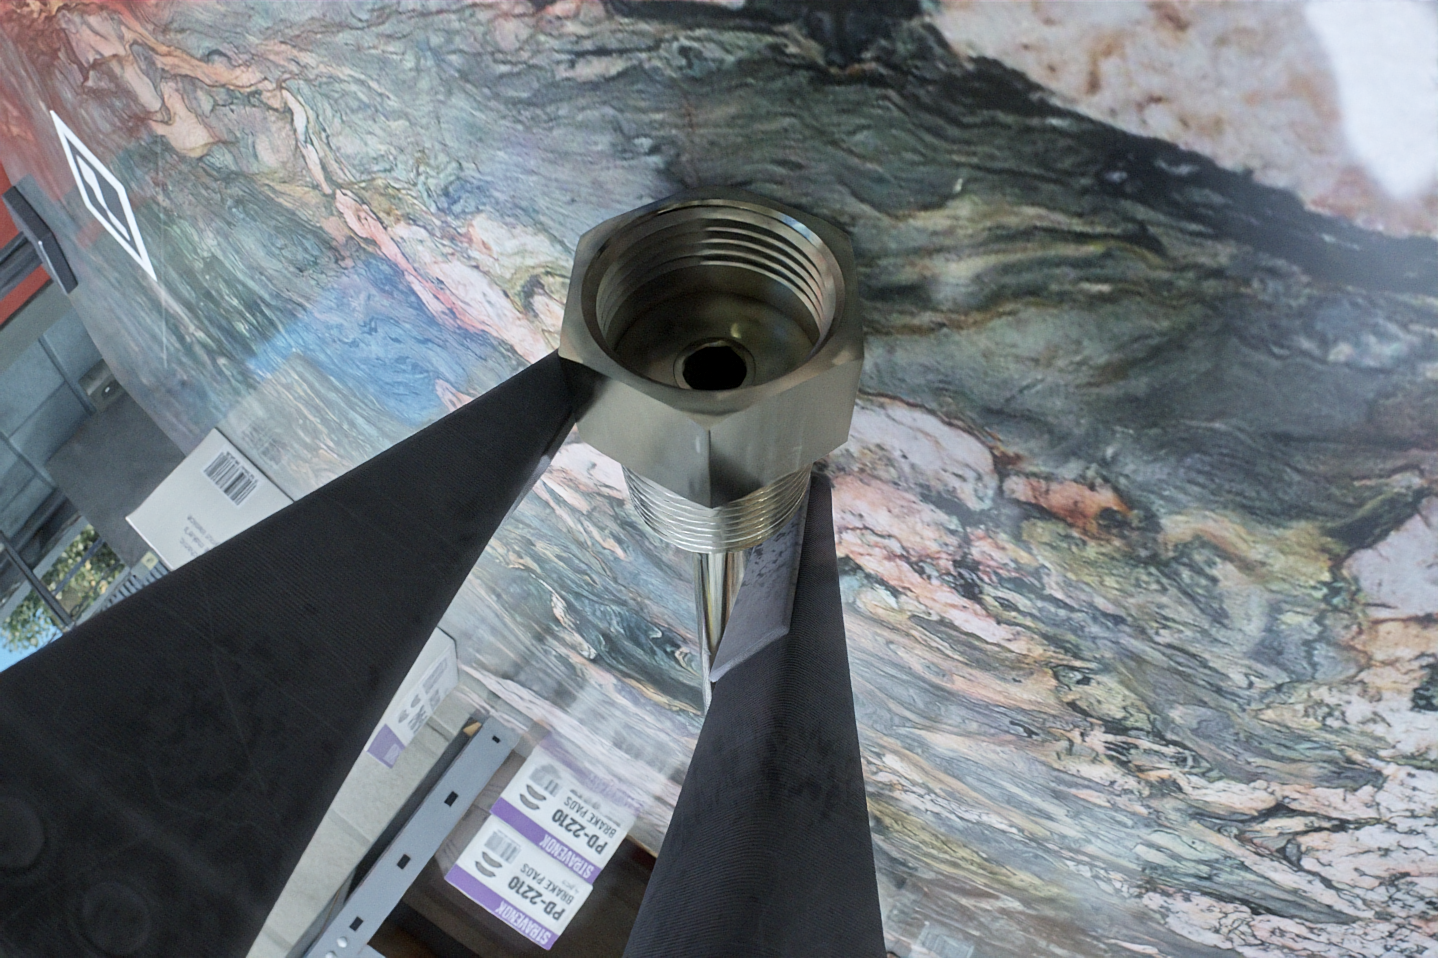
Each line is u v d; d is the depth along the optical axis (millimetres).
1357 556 74
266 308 218
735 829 72
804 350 95
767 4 73
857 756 83
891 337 96
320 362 221
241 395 316
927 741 172
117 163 216
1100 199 68
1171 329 72
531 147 107
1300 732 98
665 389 75
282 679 50
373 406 219
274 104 136
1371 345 59
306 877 956
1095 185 67
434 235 137
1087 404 85
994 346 88
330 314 191
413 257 146
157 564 4449
